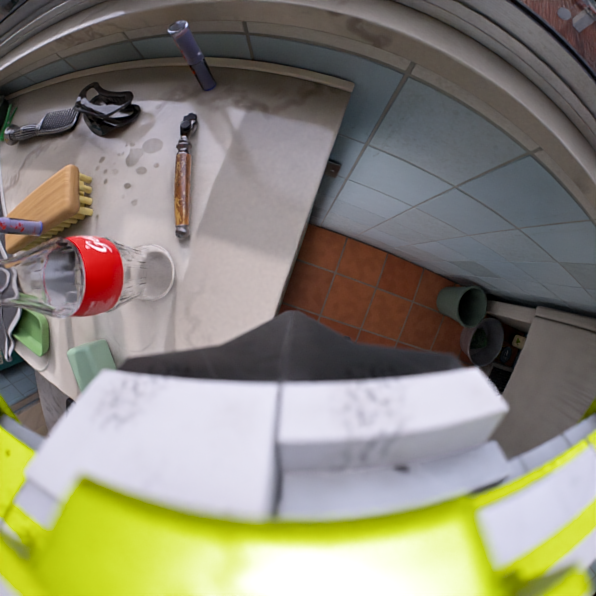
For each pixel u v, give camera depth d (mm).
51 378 233
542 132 103
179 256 207
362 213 628
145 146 194
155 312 214
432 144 226
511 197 232
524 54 71
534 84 89
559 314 487
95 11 85
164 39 144
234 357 51
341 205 627
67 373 230
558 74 64
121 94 160
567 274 307
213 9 101
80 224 205
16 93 167
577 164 99
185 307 213
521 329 924
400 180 356
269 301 210
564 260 273
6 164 193
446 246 594
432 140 219
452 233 478
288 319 86
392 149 276
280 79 182
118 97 162
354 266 1052
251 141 192
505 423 569
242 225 202
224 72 181
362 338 1091
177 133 192
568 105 79
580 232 182
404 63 130
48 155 193
